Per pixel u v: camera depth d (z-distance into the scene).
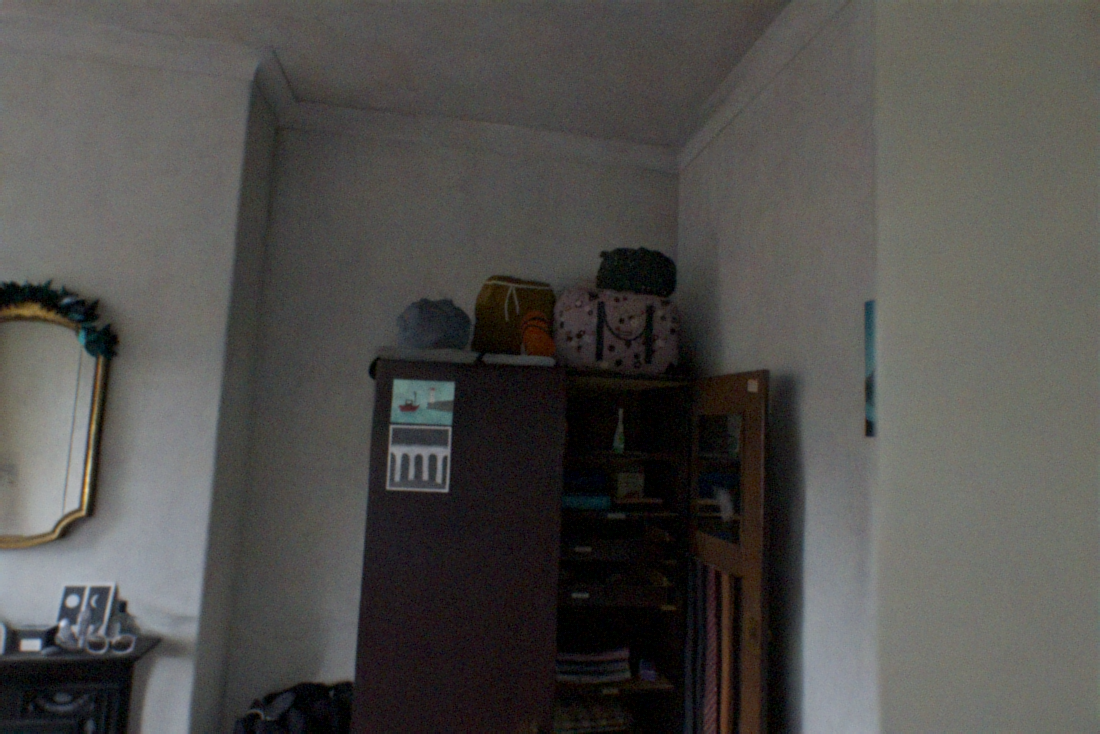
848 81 1.531
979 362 0.211
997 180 0.213
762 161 1.930
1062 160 0.203
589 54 1.945
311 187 2.358
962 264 0.217
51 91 1.929
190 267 1.953
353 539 2.273
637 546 1.985
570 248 2.512
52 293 1.832
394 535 1.773
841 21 1.574
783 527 1.694
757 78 1.964
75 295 1.825
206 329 1.945
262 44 1.967
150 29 1.915
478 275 2.438
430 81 2.139
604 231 2.544
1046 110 0.207
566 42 1.889
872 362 1.358
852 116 1.508
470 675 1.717
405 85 2.172
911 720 0.213
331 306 2.332
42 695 1.764
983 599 0.204
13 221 1.879
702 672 1.770
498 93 2.198
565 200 2.527
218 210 1.982
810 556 1.567
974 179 0.218
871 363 1.361
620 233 2.555
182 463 1.900
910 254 0.228
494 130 2.451
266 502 2.234
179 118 1.987
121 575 1.845
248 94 2.032
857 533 1.401
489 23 1.815
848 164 1.512
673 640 2.007
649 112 2.284
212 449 1.918
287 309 2.304
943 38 0.228
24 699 1.757
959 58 0.224
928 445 0.218
